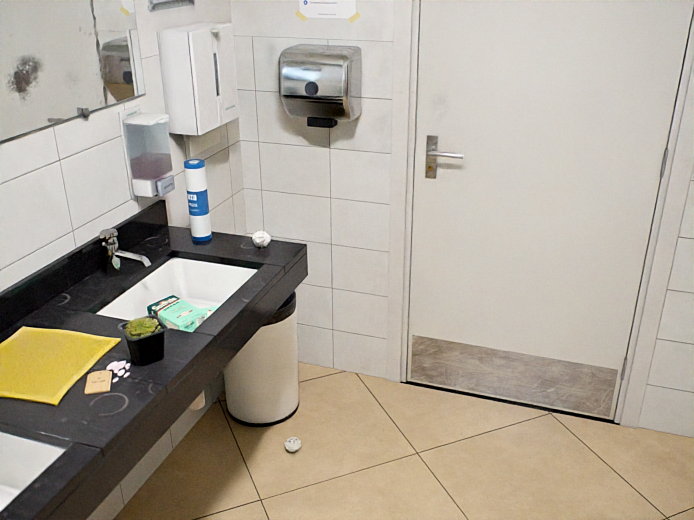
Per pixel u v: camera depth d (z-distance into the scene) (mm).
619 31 2152
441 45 2349
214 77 2257
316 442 2610
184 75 2160
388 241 2713
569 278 2530
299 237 2843
